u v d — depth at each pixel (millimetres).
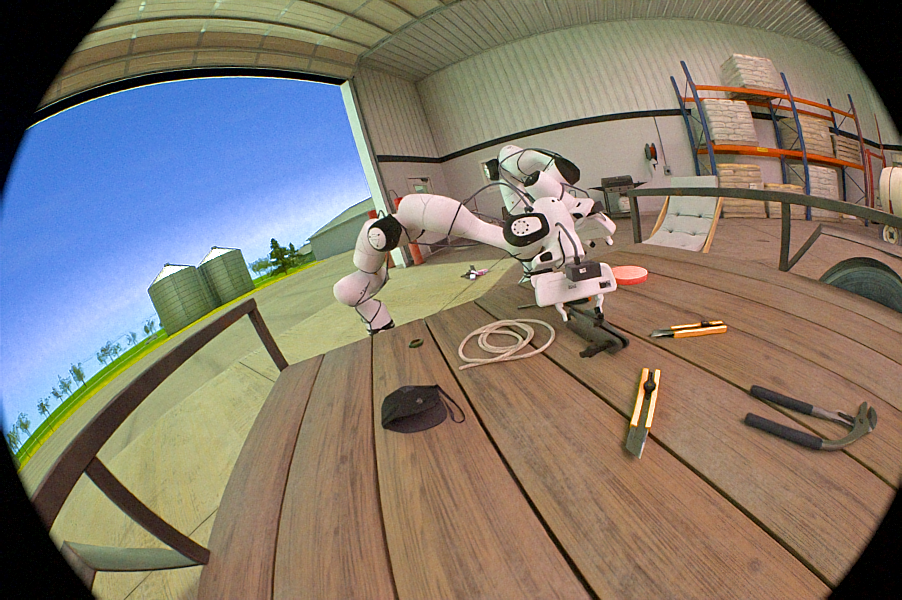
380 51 3720
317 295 5796
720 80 2326
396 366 675
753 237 2146
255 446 452
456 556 210
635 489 226
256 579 150
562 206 578
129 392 187
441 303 2761
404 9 2277
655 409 324
